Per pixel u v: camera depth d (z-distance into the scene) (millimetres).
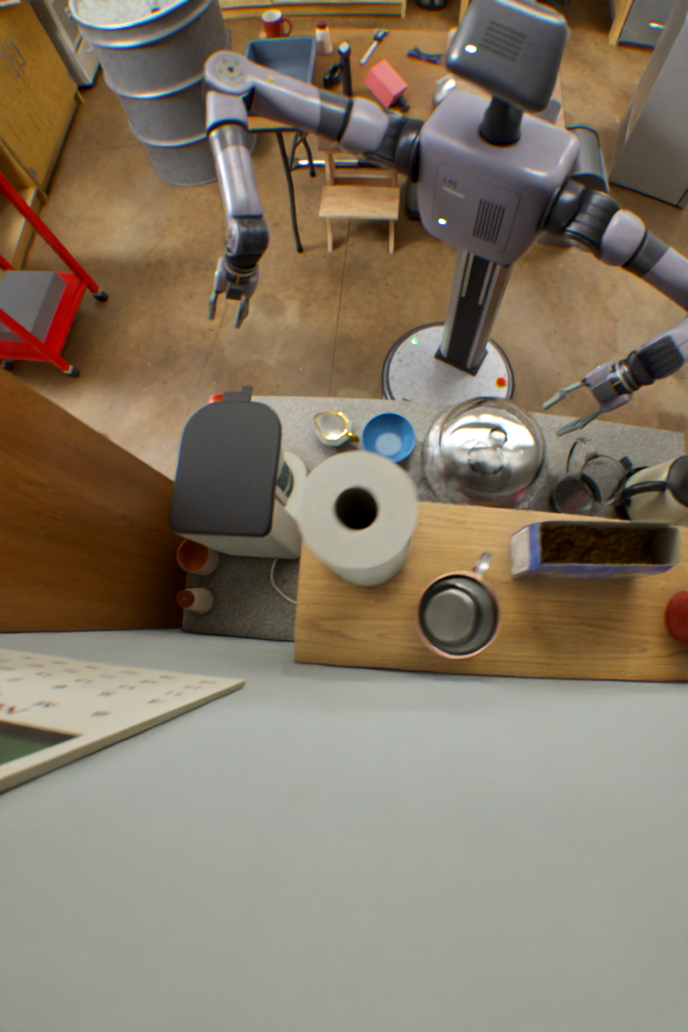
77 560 819
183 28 1504
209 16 1552
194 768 196
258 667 594
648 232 814
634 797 188
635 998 74
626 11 2120
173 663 545
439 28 2350
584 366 2140
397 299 2184
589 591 679
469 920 102
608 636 673
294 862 126
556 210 803
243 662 633
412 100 1477
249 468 852
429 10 2358
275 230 2234
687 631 619
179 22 1479
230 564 1178
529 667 672
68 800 143
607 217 790
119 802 149
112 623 954
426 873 125
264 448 854
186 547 1136
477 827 159
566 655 672
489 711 397
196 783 179
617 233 800
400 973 83
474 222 910
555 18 516
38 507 699
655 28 2168
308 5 2326
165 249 2243
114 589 956
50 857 107
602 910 105
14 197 1489
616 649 671
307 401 1207
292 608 1167
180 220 2257
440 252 2203
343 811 167
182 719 281
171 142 1982
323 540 459
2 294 1906
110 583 939
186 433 860
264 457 853
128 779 171
